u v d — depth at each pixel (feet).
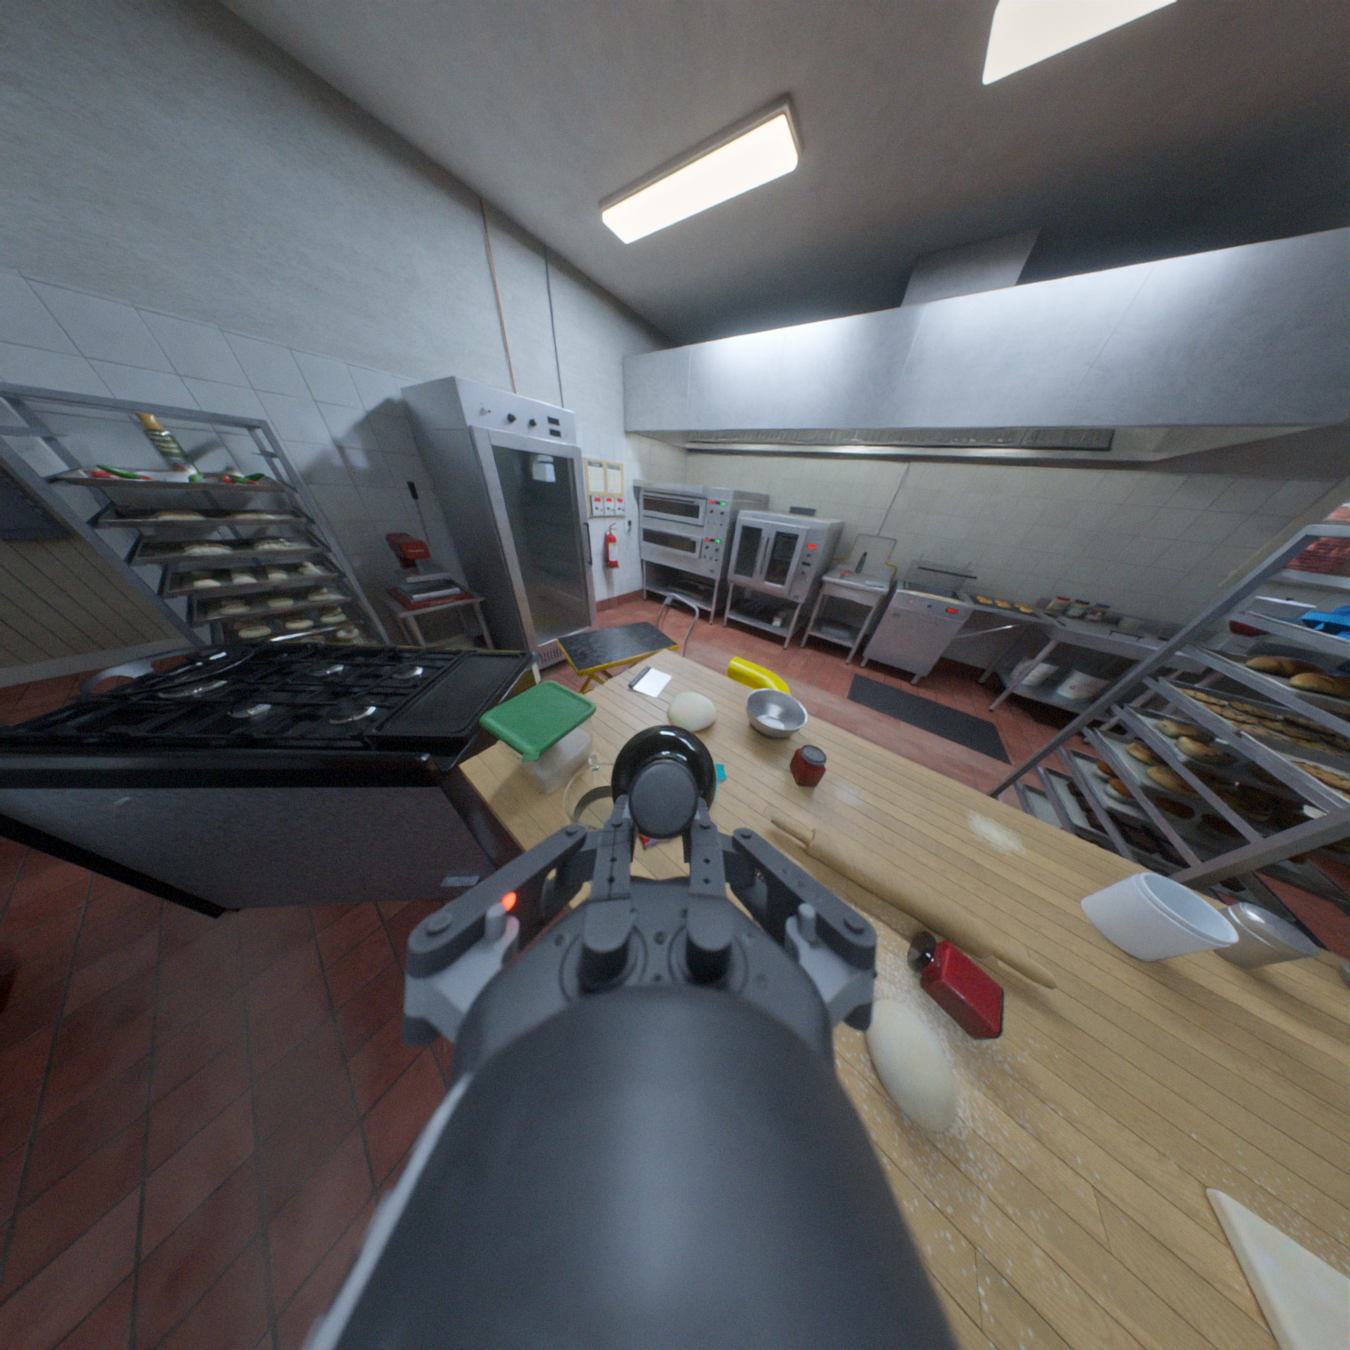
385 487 6.136
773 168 4.428
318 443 5.267
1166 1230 1.023
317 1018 2.919
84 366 3.669
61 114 3.169
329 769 2.161
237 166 3.934
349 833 2.687
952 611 8.175
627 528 12.038
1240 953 1.668
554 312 7.339
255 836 2.612
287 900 3.402
